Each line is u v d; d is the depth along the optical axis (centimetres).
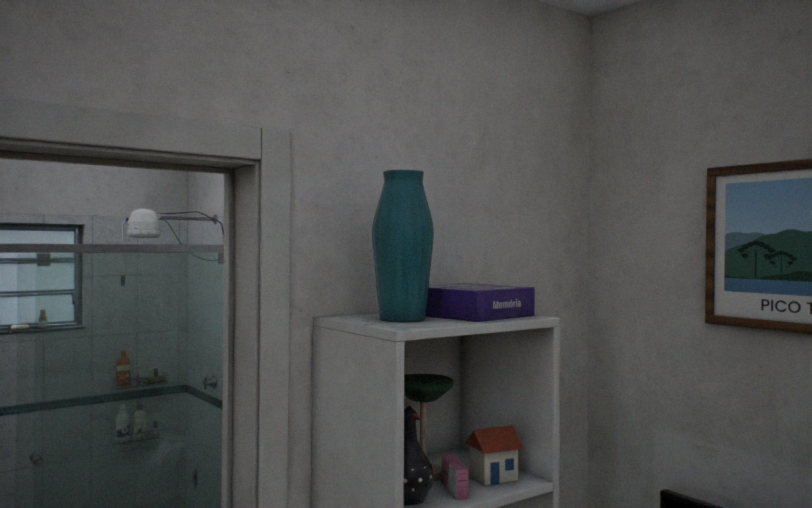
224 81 131.7
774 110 155.3
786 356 153.4
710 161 166.9
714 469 166.6
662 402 177.2
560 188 187.7
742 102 160.9
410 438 131.5
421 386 140.1
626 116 185.2
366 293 151.3
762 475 157.8
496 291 139.3
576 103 190.8
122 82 121.0
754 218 157.0
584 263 194.0
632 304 183.8
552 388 143.6
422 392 140.5
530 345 148.4
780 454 154.7
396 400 119.9
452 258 165.6
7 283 394.6
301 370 142.2
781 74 154.2
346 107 147.5
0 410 387.4
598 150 192.3
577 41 190.5
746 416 160.4
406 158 157.1
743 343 160.8
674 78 174.3
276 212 137.0
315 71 143.1
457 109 165.8
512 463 143.0
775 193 153.5
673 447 174.9
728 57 163.5
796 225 150.1
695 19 170.0
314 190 143.3
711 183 164.3
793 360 152.3
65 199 405.2
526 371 149.3
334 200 146.1
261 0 135.9
